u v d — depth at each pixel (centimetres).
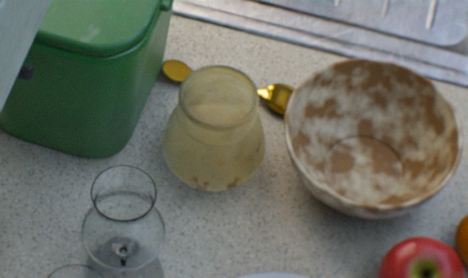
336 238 105.5
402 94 108.9
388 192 107.2
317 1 121.1
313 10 120.5
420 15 120.2
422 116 108.1
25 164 109.8
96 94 100.8
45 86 102.0
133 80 101.8
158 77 115.3
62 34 94.8
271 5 120.1
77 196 108.0
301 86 106.2
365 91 109.7
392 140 109.6
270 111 113.1
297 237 105.6
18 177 109.1
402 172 108.3
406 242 98.2
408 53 116.7
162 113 113.0
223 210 107.1
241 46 117.4
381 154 109.5
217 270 103.8
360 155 109.4
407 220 106.5
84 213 107.0
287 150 103.2
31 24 50.0
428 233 105.7
